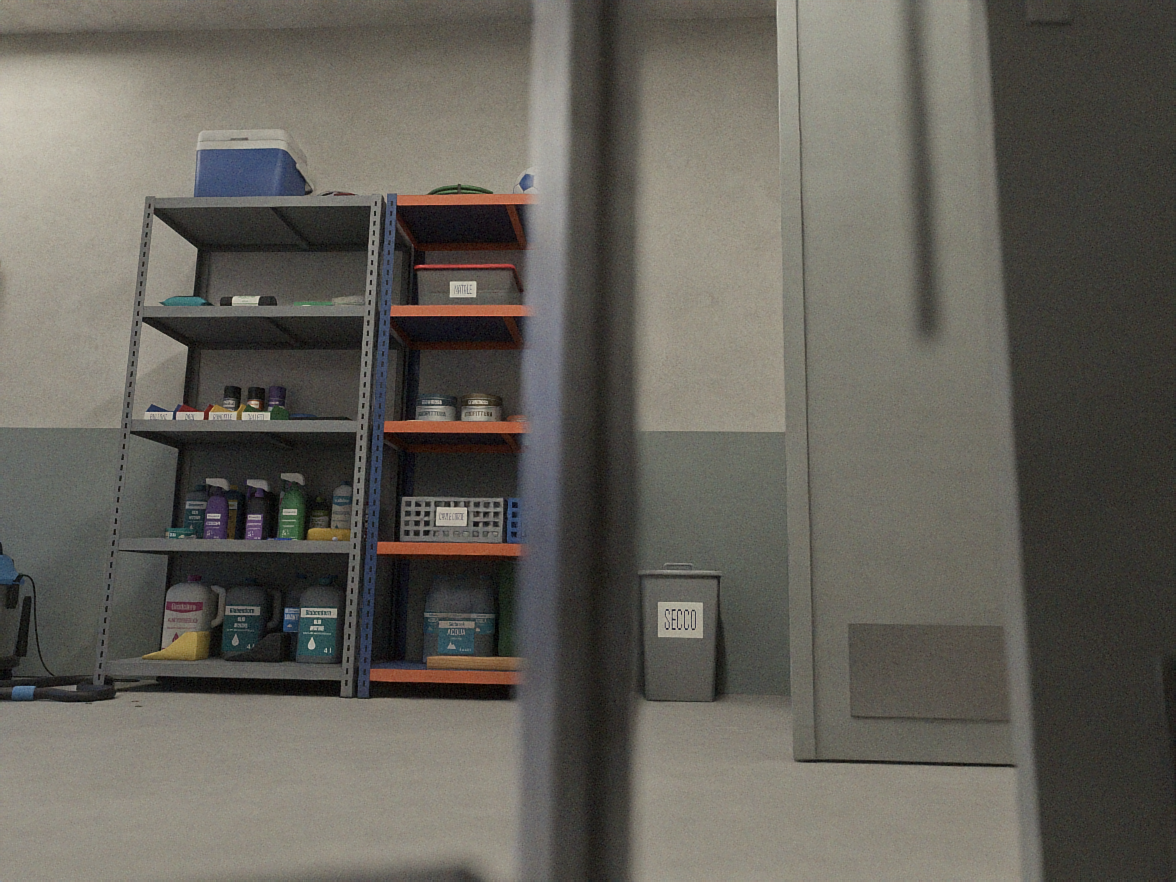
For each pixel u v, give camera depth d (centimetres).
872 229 217.4
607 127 42.4
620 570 38.6
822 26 227.4
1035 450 84.5
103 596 315.2
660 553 351.1
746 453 355.9
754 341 363.6
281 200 337.5
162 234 387.7
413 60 394.8
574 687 37.0
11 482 372.4
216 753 195.6
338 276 379.4
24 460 373.7
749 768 188.9
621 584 38.6
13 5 389.2
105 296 384.3
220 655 339.7
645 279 371.0
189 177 391.6
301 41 399.8
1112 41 91.0
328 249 380.6
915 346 211.9
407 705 287.5
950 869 119.1
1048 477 84.0
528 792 38.1
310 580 357.7
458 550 310.7
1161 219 87.5
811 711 198.0
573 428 38.8
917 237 29.4
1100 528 82.9
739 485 353.8
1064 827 78.7
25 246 390.7
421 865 30.8
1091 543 82.7
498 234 367.9
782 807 153.5
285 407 370.9
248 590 342.0
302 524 342.4
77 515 368.2
